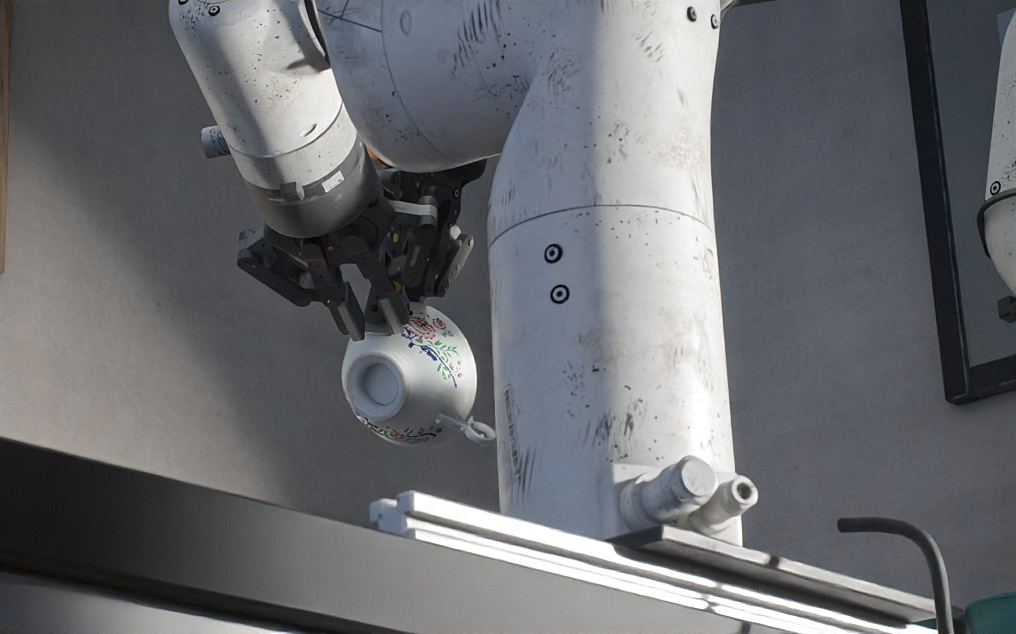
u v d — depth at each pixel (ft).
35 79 7.786
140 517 2.209
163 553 2.218
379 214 4.923
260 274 5.047
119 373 7.721
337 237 4.971
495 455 9.019
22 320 7.478
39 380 7.466
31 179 7.660
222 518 2.285
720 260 9.351
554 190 3.235
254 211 8.392
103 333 7.716
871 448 8.683
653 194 3.233
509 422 3.198
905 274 8.762
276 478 8.125
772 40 9.436
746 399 9.110
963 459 8.418
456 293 9.101
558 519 3.091
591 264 3.187
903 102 8.947
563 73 3.281
